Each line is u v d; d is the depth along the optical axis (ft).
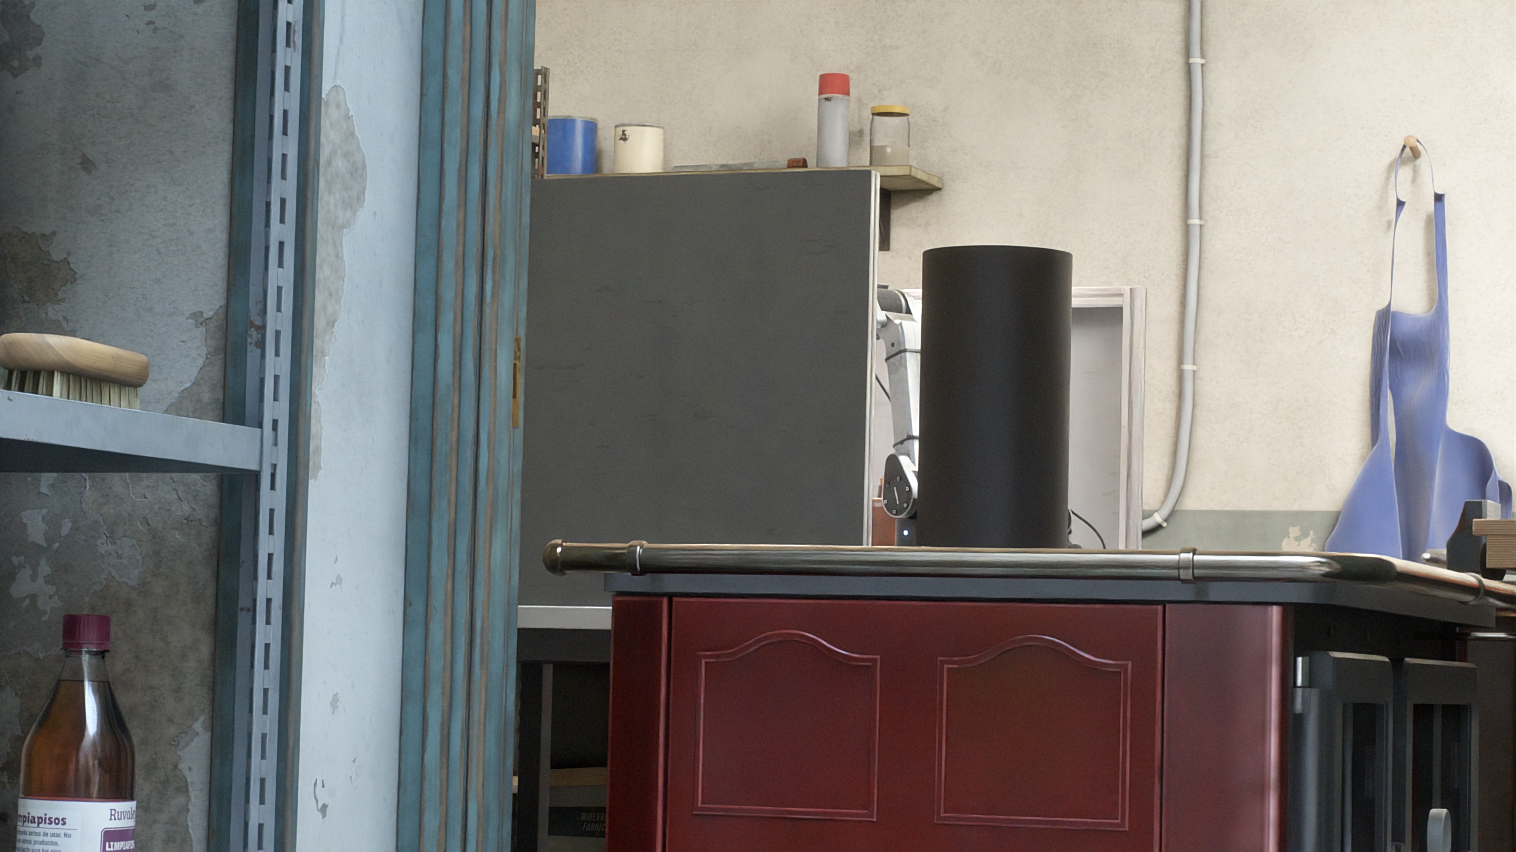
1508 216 22.203
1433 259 22.350
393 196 9.017
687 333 15.318
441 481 9.025
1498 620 13.119
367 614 8.880
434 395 9.052
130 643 8.731
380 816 8.942
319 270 8.650
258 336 8.531
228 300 8.648
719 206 15.315
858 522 14.982
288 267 8.492
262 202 8.554
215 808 8.553
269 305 8.406
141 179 8.820
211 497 8.681
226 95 8.752
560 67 24.607
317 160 8.622
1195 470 22.792
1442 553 15.596
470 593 9.004
